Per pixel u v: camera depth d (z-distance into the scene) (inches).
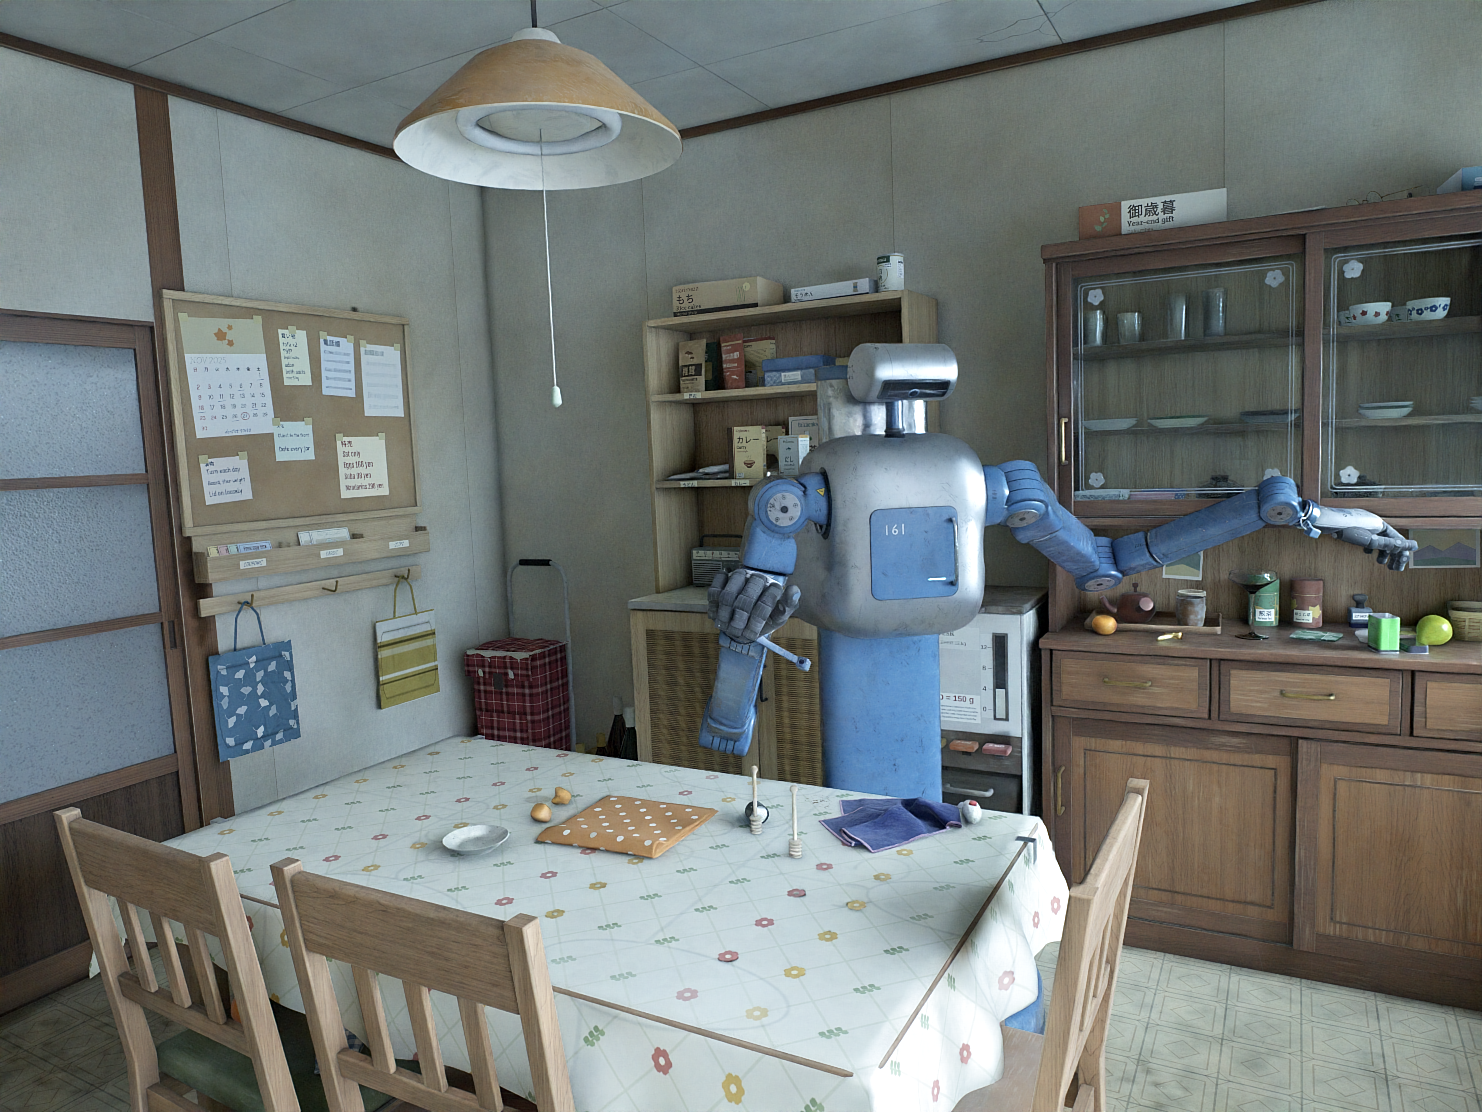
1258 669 91.01
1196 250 93.89
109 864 53.62
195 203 111.42
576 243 143.29
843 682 88.37
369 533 133.04
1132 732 98.28
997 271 114.89
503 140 61.47
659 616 123.13
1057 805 100.52
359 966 45.90
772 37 103.65
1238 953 95.37
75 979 101.89
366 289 132.41
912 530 77.83
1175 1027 86.27
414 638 137.97
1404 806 86.93
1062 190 110.45
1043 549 88.54
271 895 56.48
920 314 113.20
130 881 52.80
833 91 120.33
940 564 78.39
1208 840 96.01
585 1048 44.43
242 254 116.59
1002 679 102.46
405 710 139.34
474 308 149.97
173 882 50.22
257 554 115.88
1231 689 92.22
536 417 150.38
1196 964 96.38
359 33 98.15
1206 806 95.77
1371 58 95.29
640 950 48.59
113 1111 80.49
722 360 125.46
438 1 92.09
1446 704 84.08
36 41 96.00
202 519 112.28
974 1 96.90
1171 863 97.93
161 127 107.82
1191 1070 80.29
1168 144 104.77
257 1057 50.11
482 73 52.77
